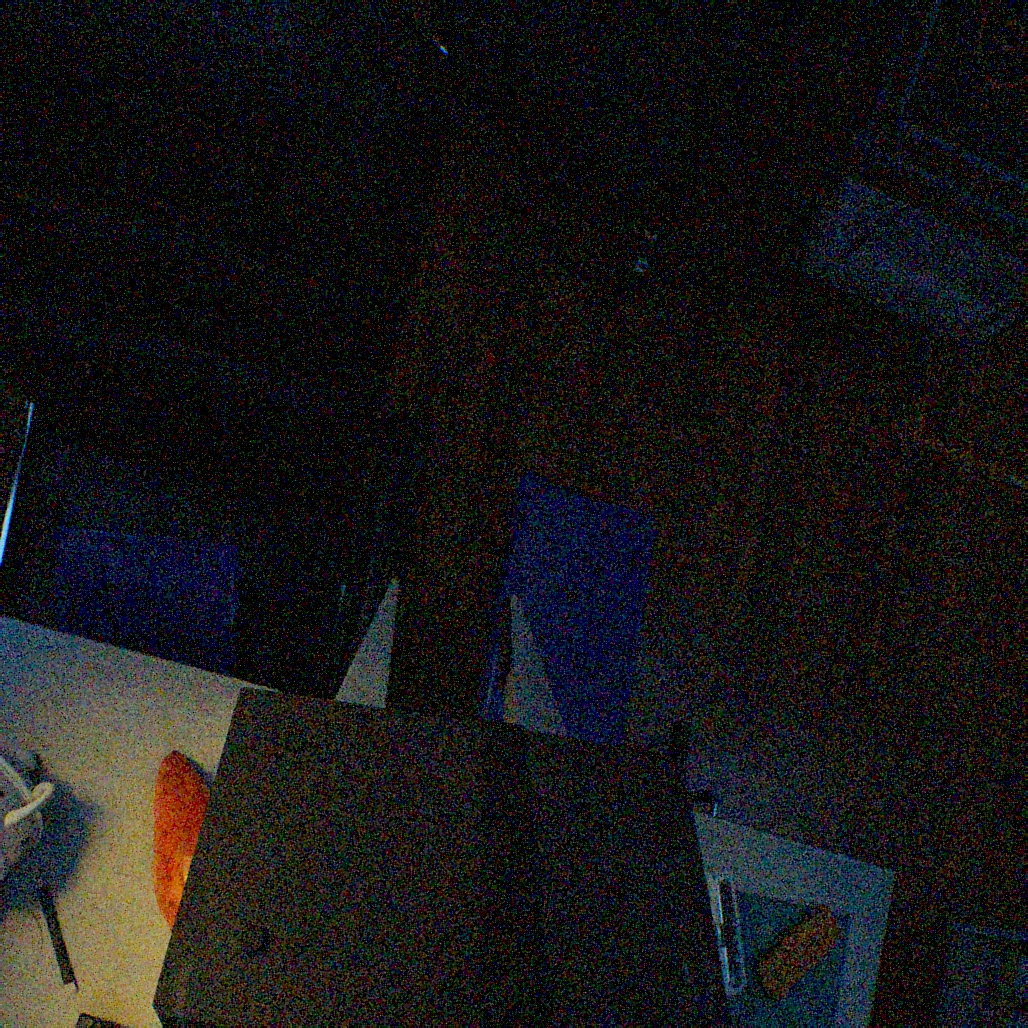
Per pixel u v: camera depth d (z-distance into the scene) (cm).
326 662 98.8
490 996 13.6
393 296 68.2
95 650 66.8
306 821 16.4
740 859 73.8
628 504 149.1
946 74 117.8
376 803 16.7
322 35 45.5
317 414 76.0
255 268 62.3
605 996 14.1
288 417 76.5
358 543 129.7
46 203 60.2
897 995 157.3
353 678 22.0
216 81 47.5
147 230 61.1
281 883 15.5
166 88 48.3
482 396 145.5
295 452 81.2
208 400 77.1
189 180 54.0
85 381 77.1
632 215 148.5
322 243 56.6
